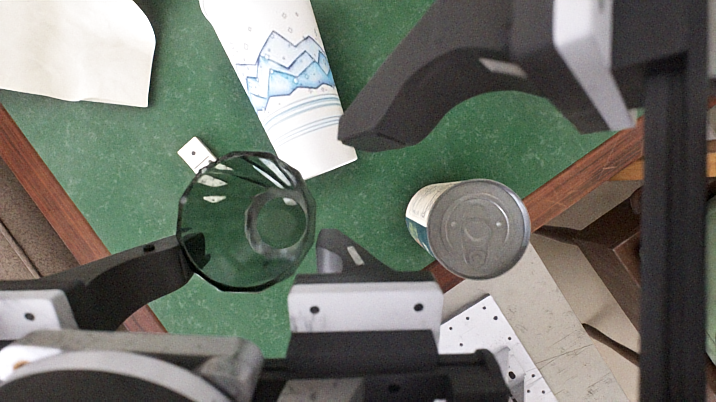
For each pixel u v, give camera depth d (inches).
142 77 10.89
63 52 11.19
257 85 8.57
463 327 20.01
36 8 10.69
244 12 8.01
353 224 11.34
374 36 11.15
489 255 7.40
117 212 11.42
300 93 8.46
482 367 2.98
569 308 20.30
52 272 15.53
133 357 2.10
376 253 11.36
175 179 11.36
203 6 8.76
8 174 16.36
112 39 11.12
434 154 11.24
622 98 2.09
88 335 2.47
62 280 3.32
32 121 11.37
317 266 5.42
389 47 11.15
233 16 8.12
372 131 3.50
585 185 11.19
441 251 7.46
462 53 2.56
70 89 11.22
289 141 8.78
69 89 11.21
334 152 8.92
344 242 5.25
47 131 11.37
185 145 11.01
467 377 2.87
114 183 11.39
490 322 19.98
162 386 2.01
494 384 2.80
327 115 8.83
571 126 11.15
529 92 2.93
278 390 2.92
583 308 38.92
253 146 11.30
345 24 11.15
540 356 20.40
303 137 8.66
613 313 38.89
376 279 3.27
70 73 11.23
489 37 2.26
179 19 11.21
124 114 11.32
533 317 20.34
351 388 2.79
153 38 10.98
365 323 3.17
